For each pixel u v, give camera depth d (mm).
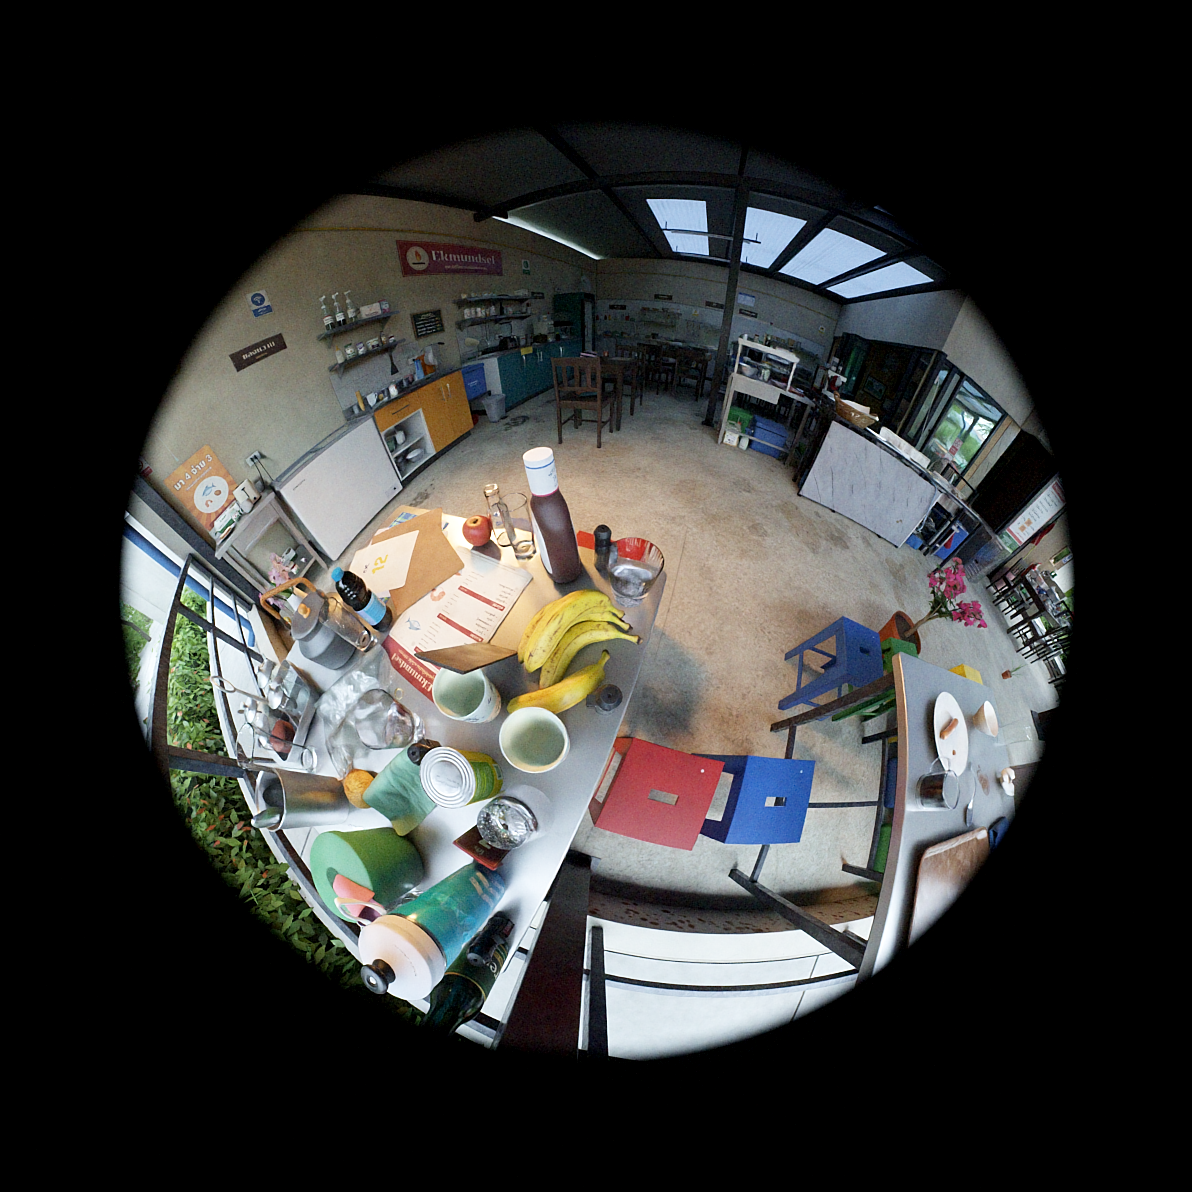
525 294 2377
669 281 3381
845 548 1651
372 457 1563
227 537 613
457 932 82
